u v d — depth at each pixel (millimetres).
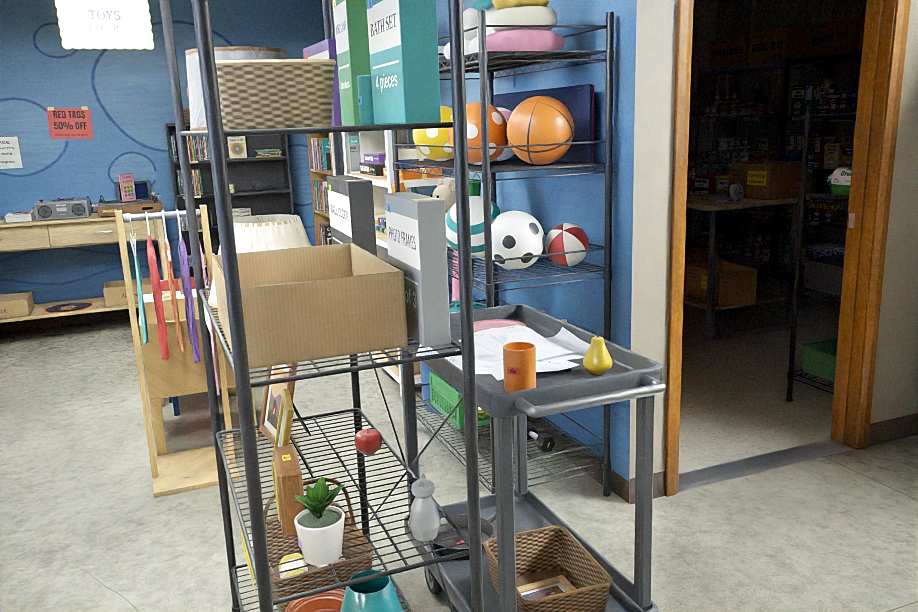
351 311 1453
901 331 3296
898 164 3094
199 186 6000
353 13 1704
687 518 2814
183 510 3024
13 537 2882
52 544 2820
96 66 5743
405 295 1579
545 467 3263
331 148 5419
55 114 5707
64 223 5360
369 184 1880
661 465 2956
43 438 3807
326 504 1548
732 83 7575
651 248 2737
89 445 3696
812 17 6627
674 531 2731
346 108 1807
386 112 1497
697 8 7547
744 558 2554
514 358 1748
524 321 2410
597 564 1999
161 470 3341
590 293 3002
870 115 3054
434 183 3973
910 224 3187
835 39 5956
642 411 1826
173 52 2002
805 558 2544
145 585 2538
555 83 3054
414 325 1545
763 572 2474
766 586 2402
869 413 3302
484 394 1689
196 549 2739
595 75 2788
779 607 2301
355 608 1634
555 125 2648
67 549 2781
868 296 3179
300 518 1568
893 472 3113
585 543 2255
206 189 6189
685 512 2857
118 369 4864
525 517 2496
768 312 5604
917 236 3216
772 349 4742
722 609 2299
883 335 3261
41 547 2803
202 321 2164
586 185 2933
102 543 2809
